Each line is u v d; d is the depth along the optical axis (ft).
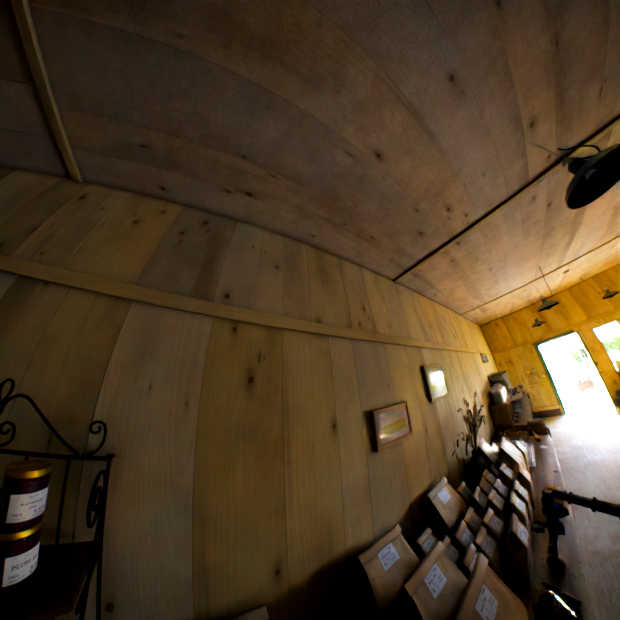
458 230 3.899
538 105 1.171
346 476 2.076
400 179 2.771
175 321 1.964
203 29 0.852
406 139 2.117
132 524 0.817
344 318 3.655
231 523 1.221
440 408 4.142
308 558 1.280
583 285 7.691
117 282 1.676
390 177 2.745
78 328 1.285
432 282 6.399
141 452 1.179
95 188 1.925
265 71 1.338
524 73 0.918
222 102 1.570
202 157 2.166
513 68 0.925
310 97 1.650
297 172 2.638
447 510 2.038
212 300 2.364
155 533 0.868
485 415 6.158
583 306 7.613
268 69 1.322
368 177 2.761
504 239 4.109
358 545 1.568
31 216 1.208
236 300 2.568
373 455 2.453
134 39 0.727
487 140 1.883
